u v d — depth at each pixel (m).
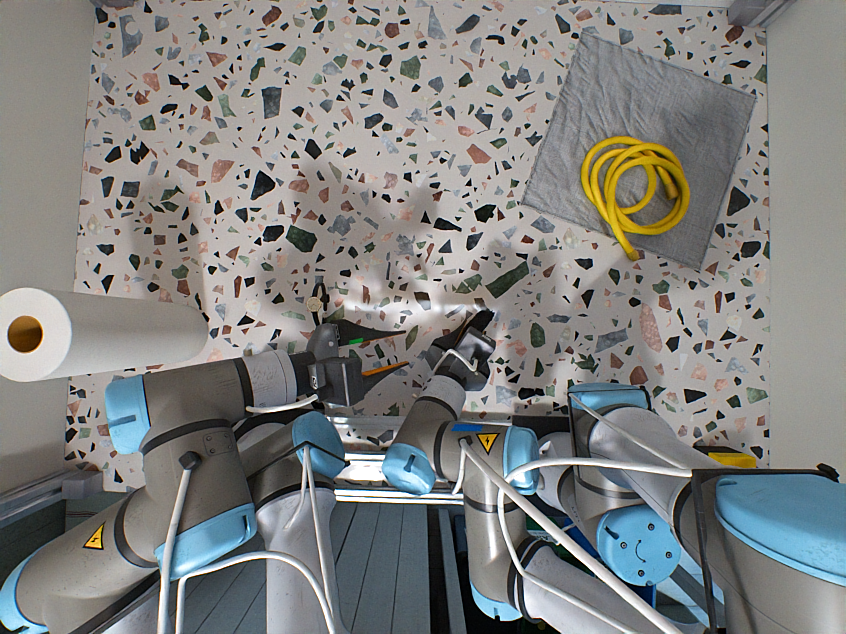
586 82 0.582
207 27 0.586
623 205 0.575
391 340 0.569
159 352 0.471
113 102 0.581
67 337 0.341
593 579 0.244
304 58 0.584
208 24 0.586
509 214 0.576
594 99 0.581
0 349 0.341
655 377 0.567
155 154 0.579
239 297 0.571
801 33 0.527
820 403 0.492
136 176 0.577
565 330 0.570
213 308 0.571
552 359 0.568
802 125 0.525
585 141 0.579
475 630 1.198
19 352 0.341
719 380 0.567
